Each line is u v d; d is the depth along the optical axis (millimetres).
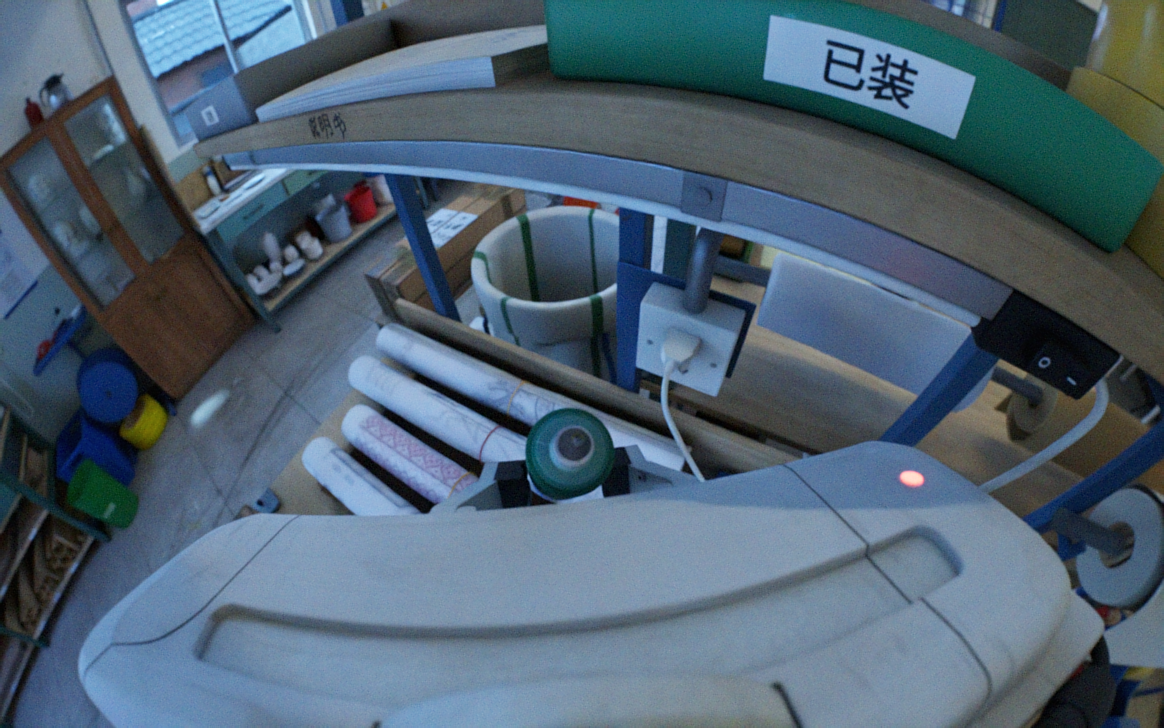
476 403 604
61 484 1079
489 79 105
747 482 84
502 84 107
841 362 592
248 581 59
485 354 599
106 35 723
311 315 2081
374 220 2406
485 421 497
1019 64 80
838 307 435
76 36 572
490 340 563
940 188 58
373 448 478
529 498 135
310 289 2265
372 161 155
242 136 197
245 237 2084
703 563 62
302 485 523
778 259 474
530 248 1155
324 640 50
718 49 75
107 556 1056
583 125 97
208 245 1825
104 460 1191
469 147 124
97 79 775
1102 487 114
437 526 82
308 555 70
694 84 85
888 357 424
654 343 349
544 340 878
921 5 96
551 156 112
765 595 54
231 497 1328
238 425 1586
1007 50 81
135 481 1363
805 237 88
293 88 203
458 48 136
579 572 64
